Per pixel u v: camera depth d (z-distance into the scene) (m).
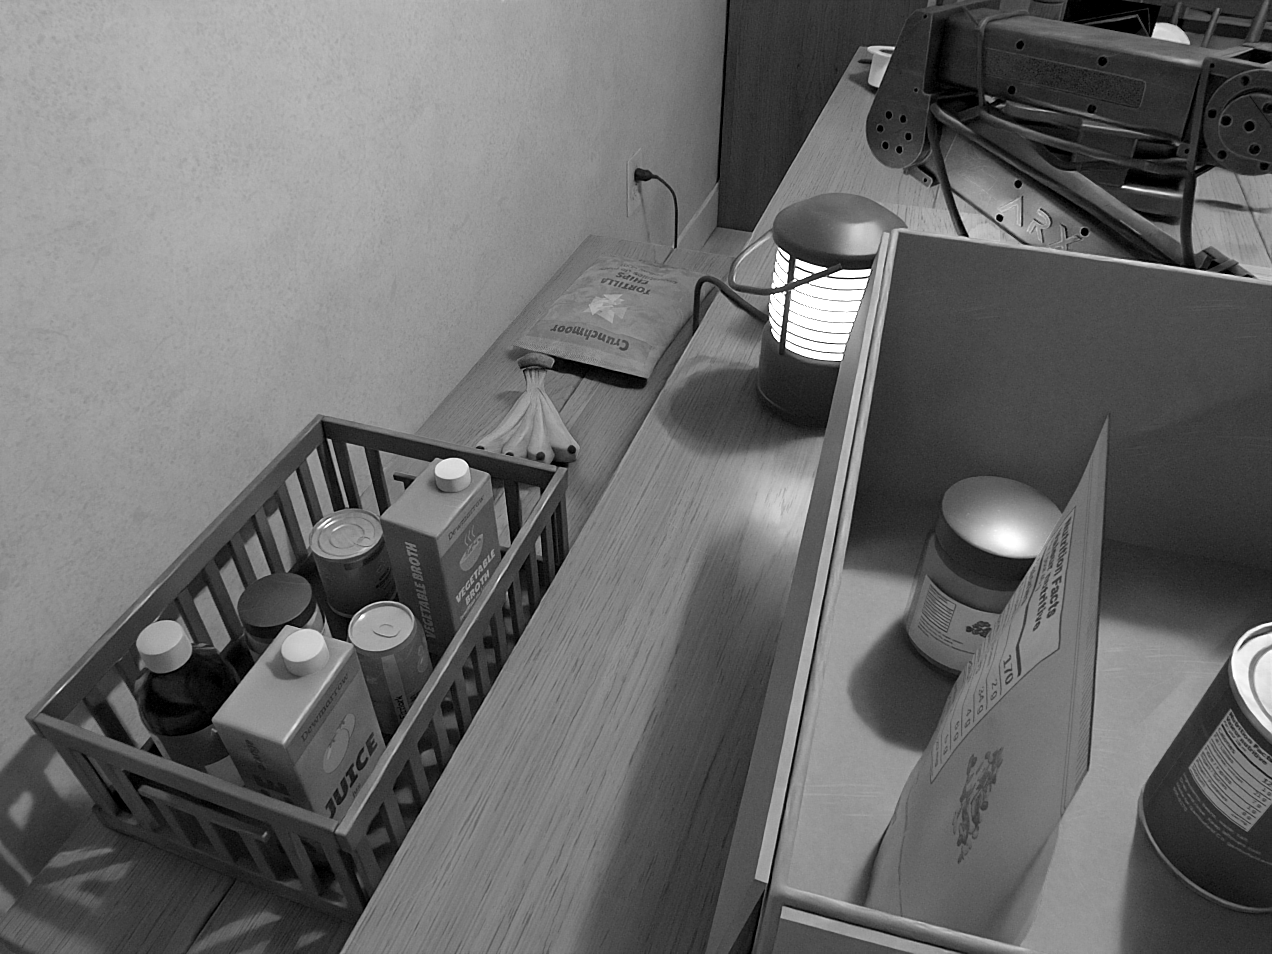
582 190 1.670
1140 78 0.558
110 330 0.747
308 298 0.989
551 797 0.470
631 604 0.571
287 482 1.025
